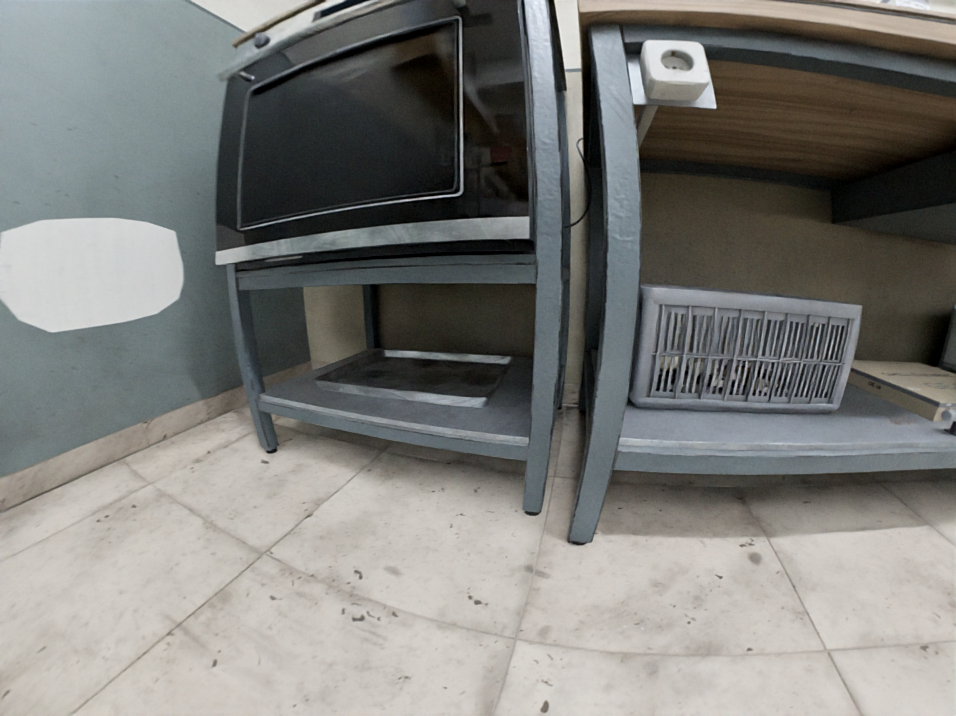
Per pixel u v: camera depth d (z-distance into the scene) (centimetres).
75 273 48.7
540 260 43.4
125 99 47.0
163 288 72.2
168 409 75.1
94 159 46.1
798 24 17.7
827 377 39.4
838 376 38.1
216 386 91.4
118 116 47.4
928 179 29.3
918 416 32.7
